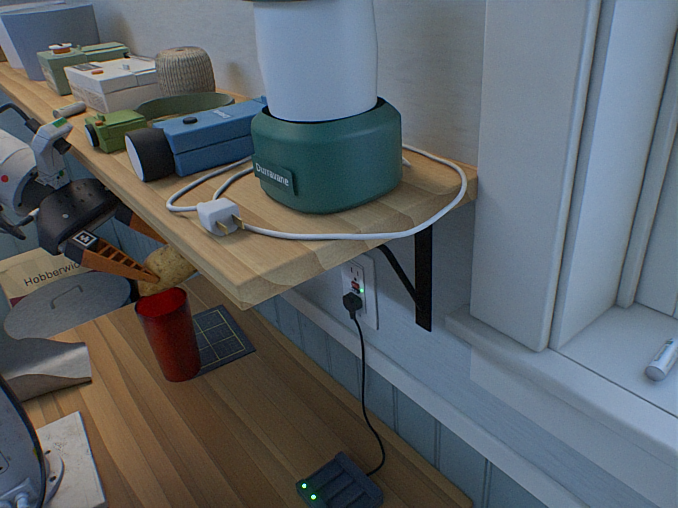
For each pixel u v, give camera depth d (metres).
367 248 0.389
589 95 0.358
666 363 0.424
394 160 0.413
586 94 0.356
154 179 0.494
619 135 0.392
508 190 0.423
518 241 0.435
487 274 0.478
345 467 0.710
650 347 0.461
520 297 0.456
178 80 0.688
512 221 0.432
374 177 0.402
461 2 0.413
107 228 2.043
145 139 0.475
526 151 0.396
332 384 0.876
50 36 0.954
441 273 0.557
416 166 0.472
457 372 0.600
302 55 0.354
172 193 0.463
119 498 0.721
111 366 0.961
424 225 0.383
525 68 0.371
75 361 0.980
